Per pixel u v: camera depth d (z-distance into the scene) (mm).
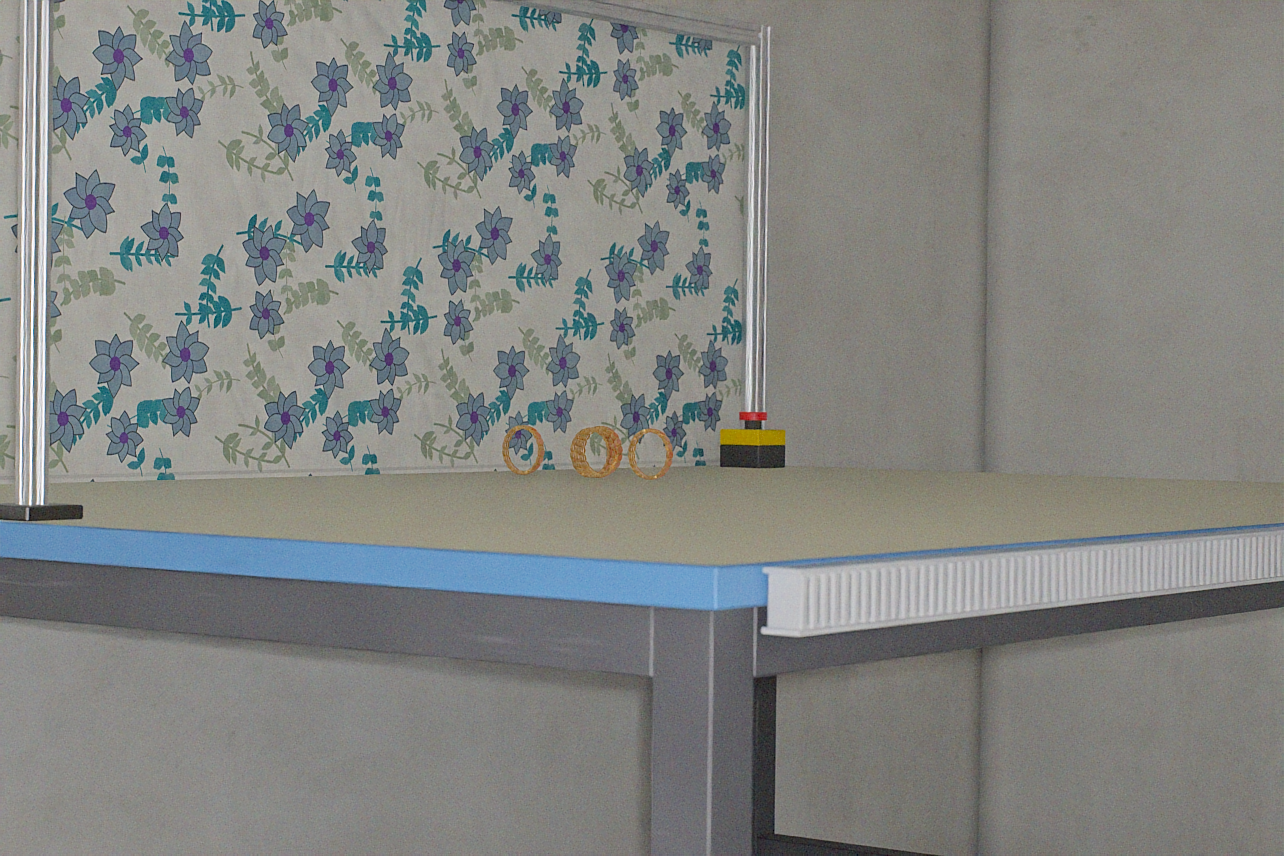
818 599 1821
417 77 3469
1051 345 4654
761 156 4018
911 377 4534
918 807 4578
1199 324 4491
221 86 3201
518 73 3625
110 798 3147
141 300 3109
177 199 3150
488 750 3685
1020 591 2034
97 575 2156
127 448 3097
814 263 4296
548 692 3785
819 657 1895
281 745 3369
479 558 1902
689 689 1806
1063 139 4639
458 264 3537
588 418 3756
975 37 4681
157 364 3130
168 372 3144
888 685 4495
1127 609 2254
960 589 1965
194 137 3169
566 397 3717
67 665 3092
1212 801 4480
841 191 4354
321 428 3344
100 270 3061
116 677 3151
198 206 3176
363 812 3489
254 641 3328
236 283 3226
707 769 1797
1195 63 4493
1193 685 4499
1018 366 4692
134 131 3096
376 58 3408
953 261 4636
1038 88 4667
